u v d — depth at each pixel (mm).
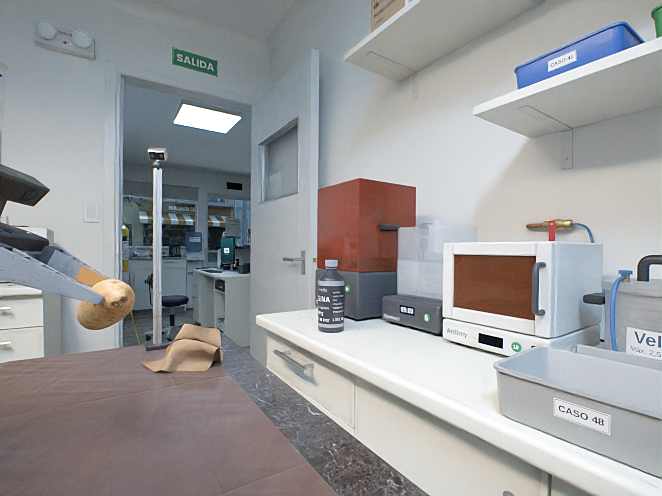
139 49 1933
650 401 386
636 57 512
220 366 774
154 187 902
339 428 511
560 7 838
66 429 491
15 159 1636
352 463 426
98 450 442
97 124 1826
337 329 809
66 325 1761
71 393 615
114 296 349
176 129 4011
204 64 2137
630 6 720
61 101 1735
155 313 907
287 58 2151
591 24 783
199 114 3455
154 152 898
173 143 4552
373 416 619
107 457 427
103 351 870
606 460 315
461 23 966
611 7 749
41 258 399
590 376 436
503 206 969
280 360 955
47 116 1703
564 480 326
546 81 623
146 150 4879
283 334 858
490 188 1003
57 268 403
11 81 1620
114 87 1858
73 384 656
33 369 731
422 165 1222
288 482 388
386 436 590
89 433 482
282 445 463
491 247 633
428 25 978
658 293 451
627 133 730
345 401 693
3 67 1601
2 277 310
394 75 1268
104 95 1842
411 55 1134
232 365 784
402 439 558
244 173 6374
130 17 1903
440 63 1153
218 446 458
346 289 956
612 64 538
